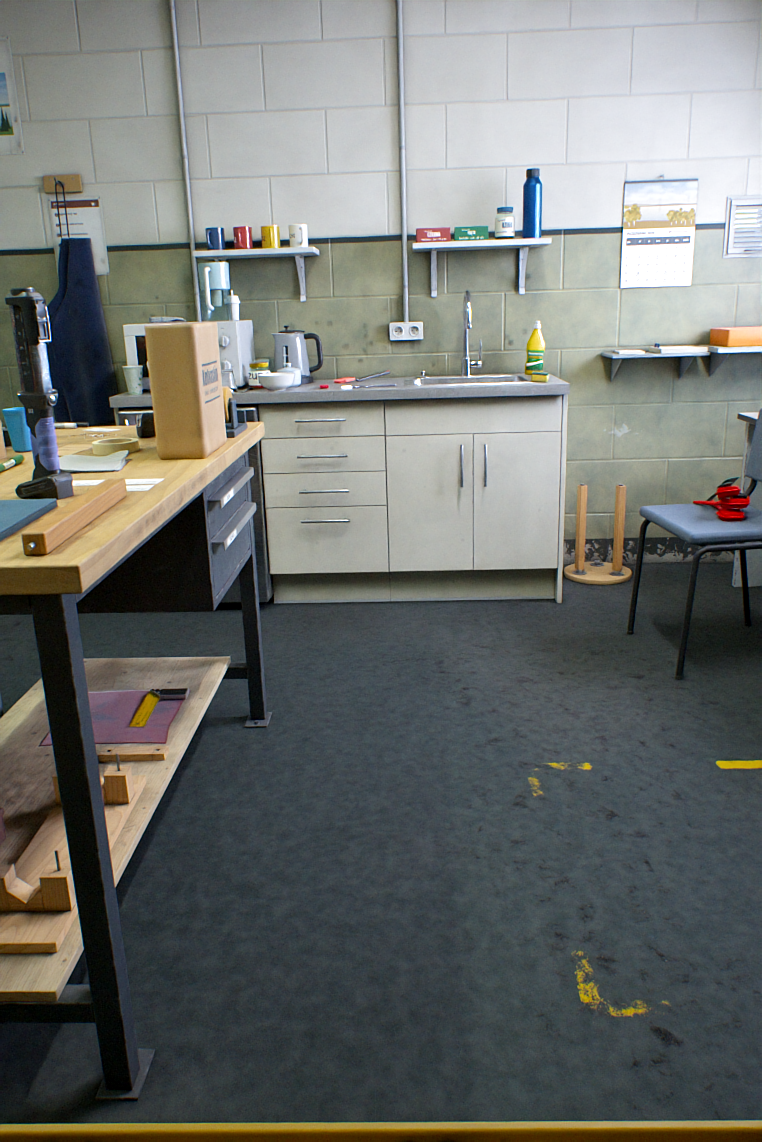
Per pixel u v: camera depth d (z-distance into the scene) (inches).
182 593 80.03
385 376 155.23
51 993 53.54
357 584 146.54
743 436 155.75
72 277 149.96
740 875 74.48
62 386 154.78
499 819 83.75
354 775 92.54
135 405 135.23
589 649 123.94
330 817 85.02
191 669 101.37
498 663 120.17
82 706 48.42
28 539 45.25
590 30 138.43
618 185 144.75
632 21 137.84
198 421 73.36
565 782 89.82
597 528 161.65
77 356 153.71
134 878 76.79
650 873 75.13
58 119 145.27
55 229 150.21
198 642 131.57
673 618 134.86
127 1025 54.72
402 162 144.22
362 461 137.92
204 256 142.45
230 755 97.60
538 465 136.98
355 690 113.17
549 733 100.15
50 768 80.08
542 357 148.53
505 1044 58.27
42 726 88.41
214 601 80.63
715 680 112.54
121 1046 54.41
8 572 43.95
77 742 48.36
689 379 153.28
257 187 147.07
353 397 133.53
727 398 153.96
